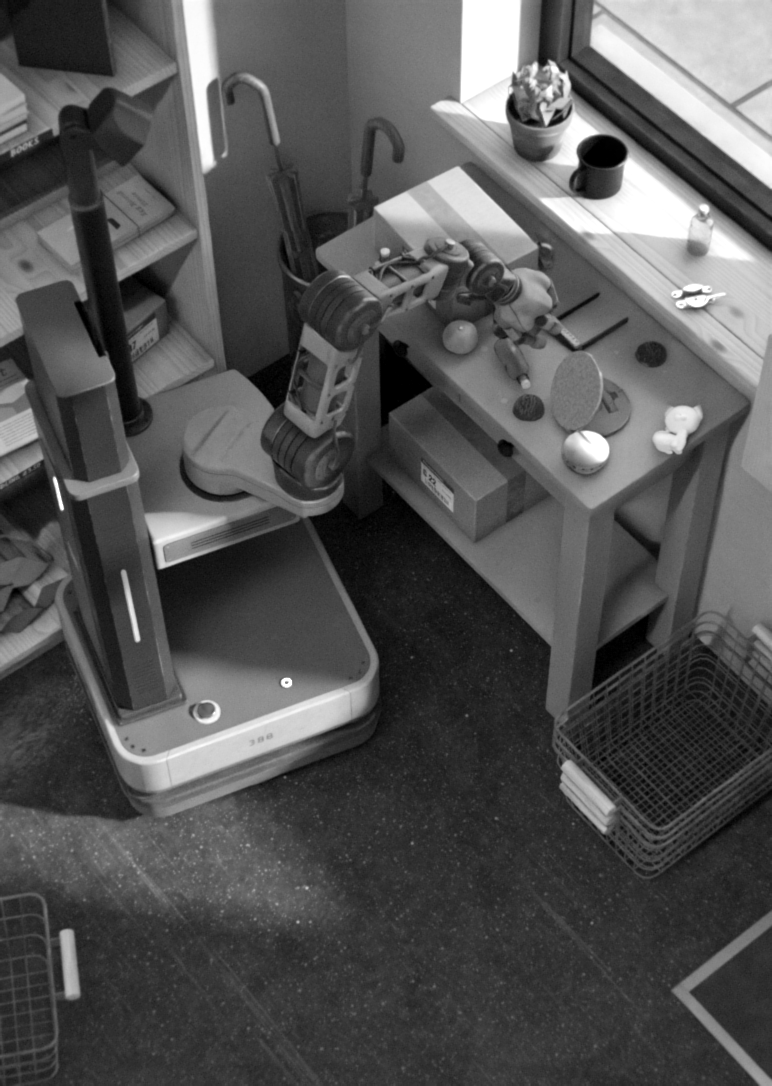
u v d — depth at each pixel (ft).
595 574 11.831
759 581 12.502
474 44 12.042
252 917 12.400
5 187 11.722
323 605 12.704
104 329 10.870
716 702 13.259
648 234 11.711
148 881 12.538
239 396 11.689
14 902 12.459
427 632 13.570
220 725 12.215
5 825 12.758
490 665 13.423
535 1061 11.880
